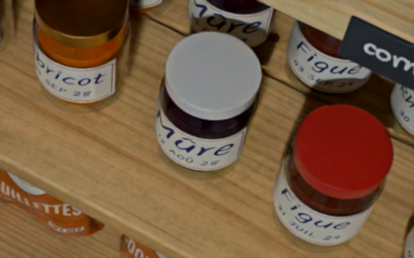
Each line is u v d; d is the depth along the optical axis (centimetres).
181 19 81.6
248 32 76.4
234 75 67.2
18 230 104.7
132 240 96.8
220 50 68.2
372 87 79.9
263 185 74.1
